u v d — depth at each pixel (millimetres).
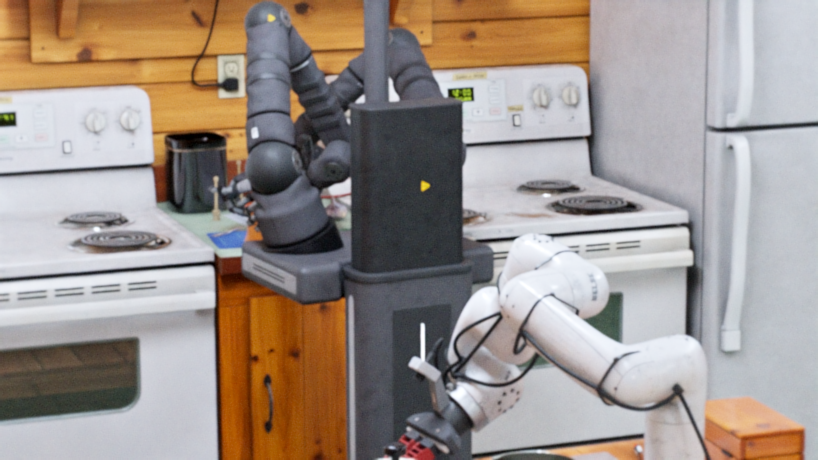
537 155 5539
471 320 2953
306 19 5331
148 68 5227
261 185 4139
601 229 5046
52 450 4592
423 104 4013
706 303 5071
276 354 4713
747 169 4934
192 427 4700
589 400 5056
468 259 4145
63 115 5063
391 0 5379
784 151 5031
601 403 5069
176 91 5264
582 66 5659
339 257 4128
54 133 5054
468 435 4172
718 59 4929
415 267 4061
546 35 5604
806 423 5199
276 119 4165
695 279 5121
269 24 4284
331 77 5338
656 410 2696
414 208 4037
